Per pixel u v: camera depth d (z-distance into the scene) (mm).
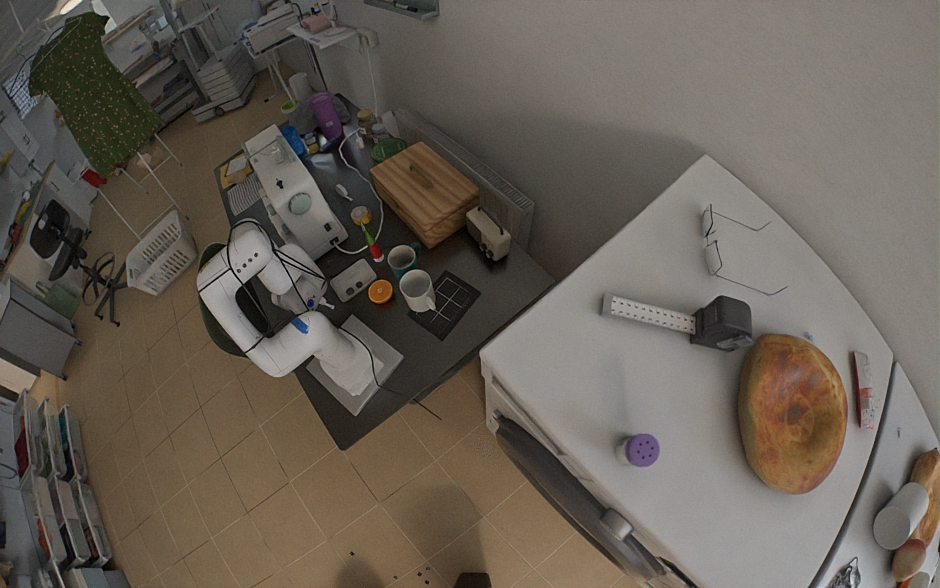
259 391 1525
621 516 338
